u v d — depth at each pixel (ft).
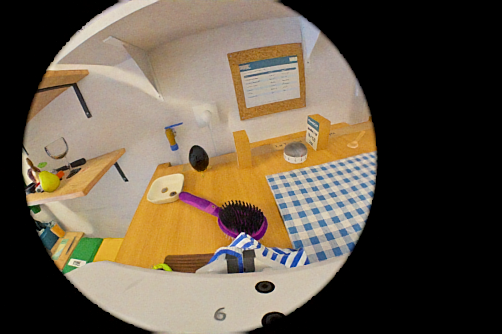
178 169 1.758
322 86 1.395
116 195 2.402
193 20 0.901
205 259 0.756
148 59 1.338
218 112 1.645
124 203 2.500
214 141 1.835
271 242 0.737
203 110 1.604
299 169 1.133
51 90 1.181
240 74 1.394
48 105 1.556
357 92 1.332
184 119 1.698
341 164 0.997
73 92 1.494
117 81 1.461
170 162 2.011
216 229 0.929
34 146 1.913
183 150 1.911
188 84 1.492
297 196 0.918
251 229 0.682
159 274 0.215
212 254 0.772
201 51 1.312
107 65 1.236
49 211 2.953
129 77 1.444
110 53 0.984
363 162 0.906
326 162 1.105
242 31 1.187
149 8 0.579
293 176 1.094
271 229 0.805
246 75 1.392
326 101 1.482
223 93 1.532
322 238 0.622
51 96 1.350
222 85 1.488
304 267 0.169
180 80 1.471
